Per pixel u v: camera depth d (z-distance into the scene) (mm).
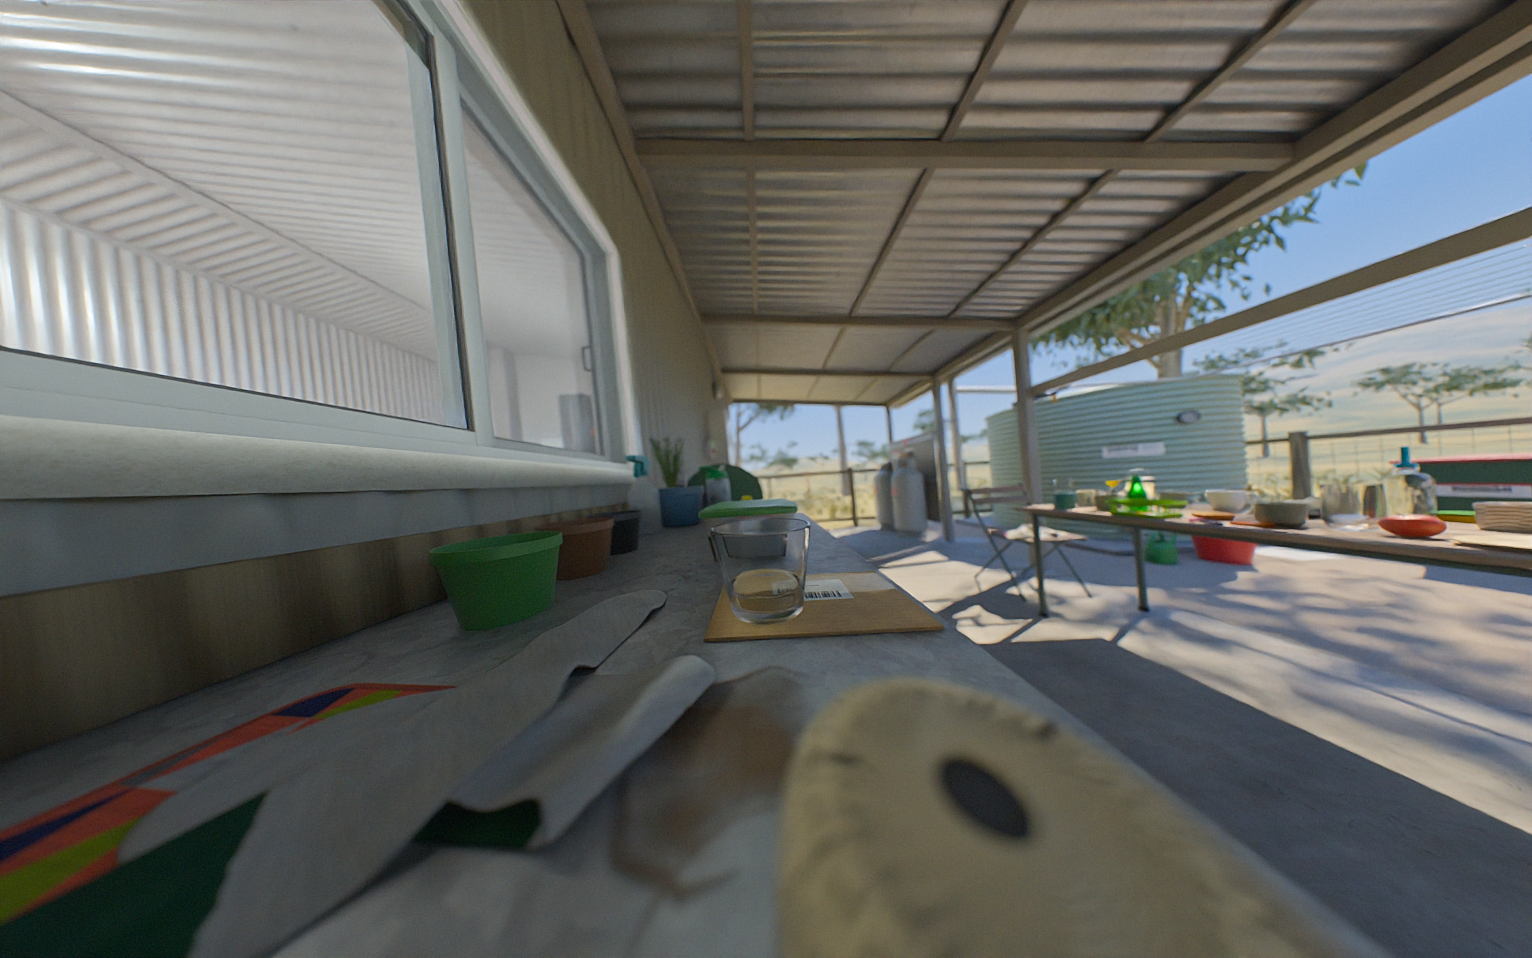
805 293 1968
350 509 291
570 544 374
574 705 143
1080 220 1378
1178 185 1212
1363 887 528
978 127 1032
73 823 108
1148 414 2565
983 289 1843
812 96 966
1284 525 851
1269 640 1226
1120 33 811
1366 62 849
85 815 111
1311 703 913
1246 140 1053
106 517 186
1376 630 1247
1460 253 840
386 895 84
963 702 67
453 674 189
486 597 248
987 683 151
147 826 104
